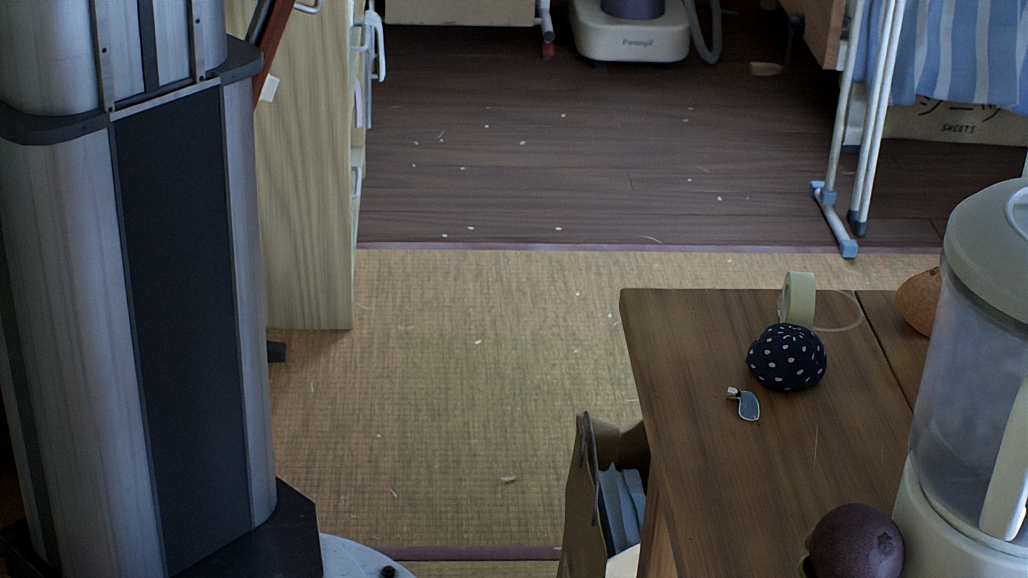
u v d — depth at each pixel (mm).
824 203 2780
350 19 2318
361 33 2666
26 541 1635
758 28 3697
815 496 932
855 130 3009
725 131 3116
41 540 1587
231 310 1513
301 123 2149
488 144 2998
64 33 1236
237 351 1543
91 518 1496
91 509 1489
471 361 2294
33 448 1494
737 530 899
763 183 2901
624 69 3398
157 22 1307
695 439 981
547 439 2124
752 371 1037
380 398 2193
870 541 810
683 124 3136
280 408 2157
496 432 2133
